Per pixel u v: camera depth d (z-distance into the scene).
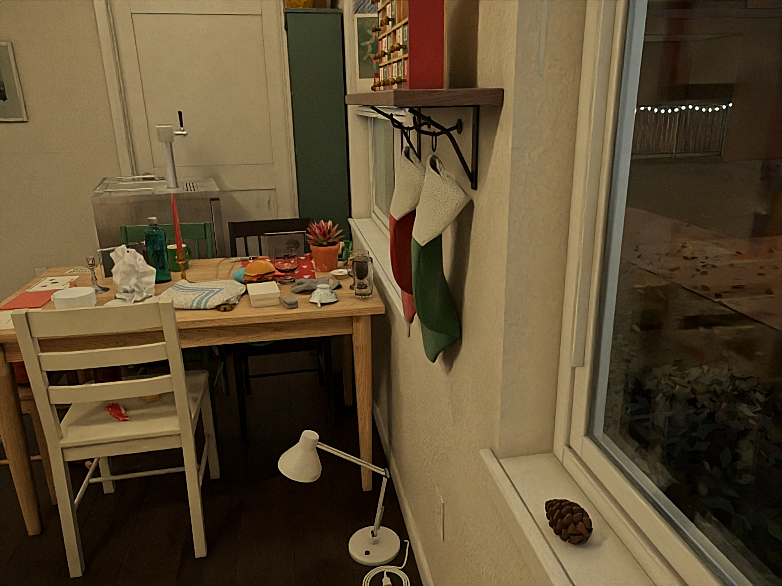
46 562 1.950
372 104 1.090
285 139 3.854
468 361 1.200
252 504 2.201
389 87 1.158
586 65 0.858
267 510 2.167
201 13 3.560
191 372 2.221
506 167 0.918
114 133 3.613
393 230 1.333
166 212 3.112
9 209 3.637
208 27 3.596
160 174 3.784
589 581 0.788
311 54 2.986
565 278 0.969
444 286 1.227
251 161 3.866
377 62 1.447
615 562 0.820
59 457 1.793
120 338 1.932
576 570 0.807
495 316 1.017
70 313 1.631
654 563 0.778
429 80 0.980
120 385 1.744
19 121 3.508
